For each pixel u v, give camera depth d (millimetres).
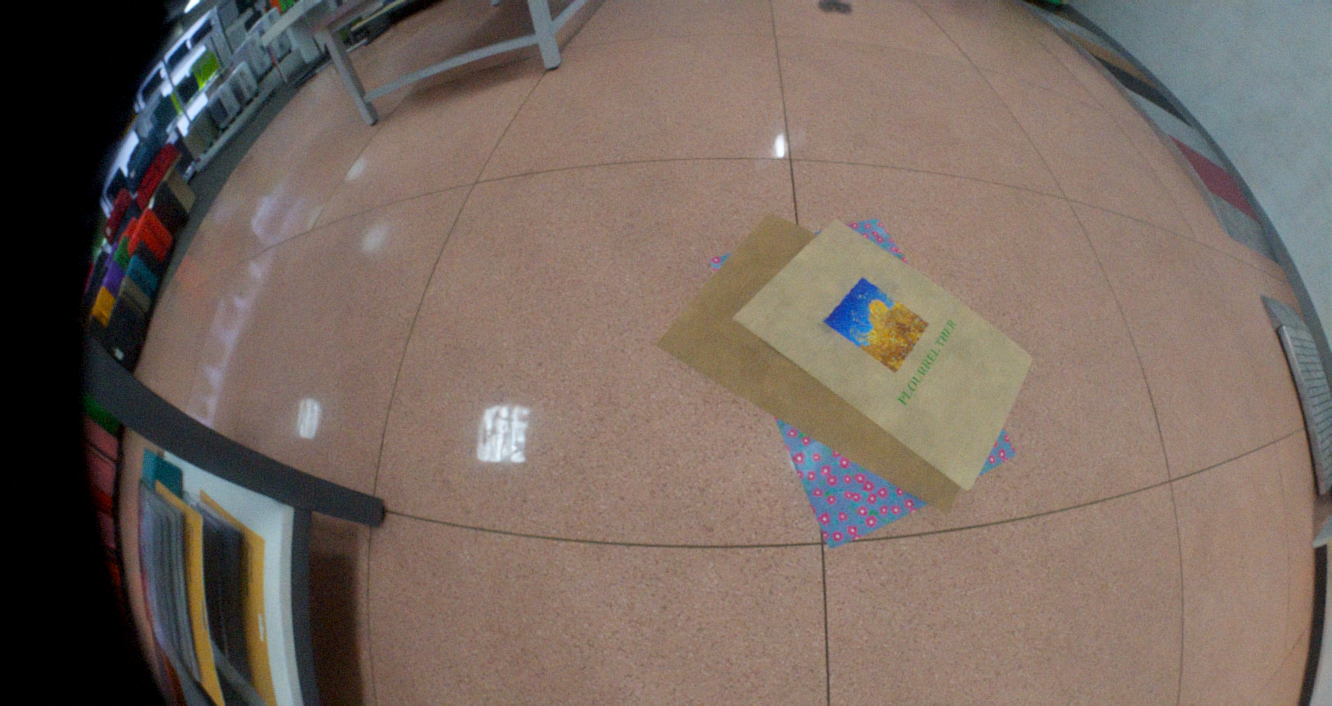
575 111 737
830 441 478
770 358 518
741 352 519
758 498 450
